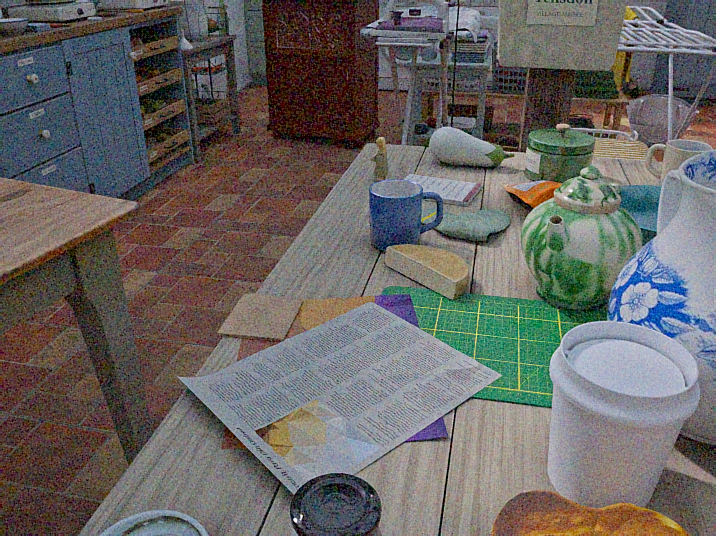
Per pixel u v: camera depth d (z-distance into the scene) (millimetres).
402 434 610
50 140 2528
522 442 601
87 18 2788
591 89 3781
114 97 2939
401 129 2773
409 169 1330
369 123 4212
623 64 3094
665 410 459
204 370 705
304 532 397
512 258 953
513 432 613
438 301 835
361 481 434
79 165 2727
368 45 3972
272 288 873
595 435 484
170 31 3485
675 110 3980
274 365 711
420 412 638
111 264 1138
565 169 1214
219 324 2211
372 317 797
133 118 3115
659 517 466
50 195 1155
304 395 663
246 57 5802
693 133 4461
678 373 501
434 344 743
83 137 2735
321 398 659
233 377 691
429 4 5298
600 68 1532
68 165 2654
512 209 1129
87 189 2800
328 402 653
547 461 578
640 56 5644
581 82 3807
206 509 529
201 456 585
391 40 1971
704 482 551
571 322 787
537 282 827
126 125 3061
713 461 574
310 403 652
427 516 523
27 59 2352
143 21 3091
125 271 2572
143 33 3523
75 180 2710
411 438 605
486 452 589
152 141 3631
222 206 3207
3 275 882
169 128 3733
